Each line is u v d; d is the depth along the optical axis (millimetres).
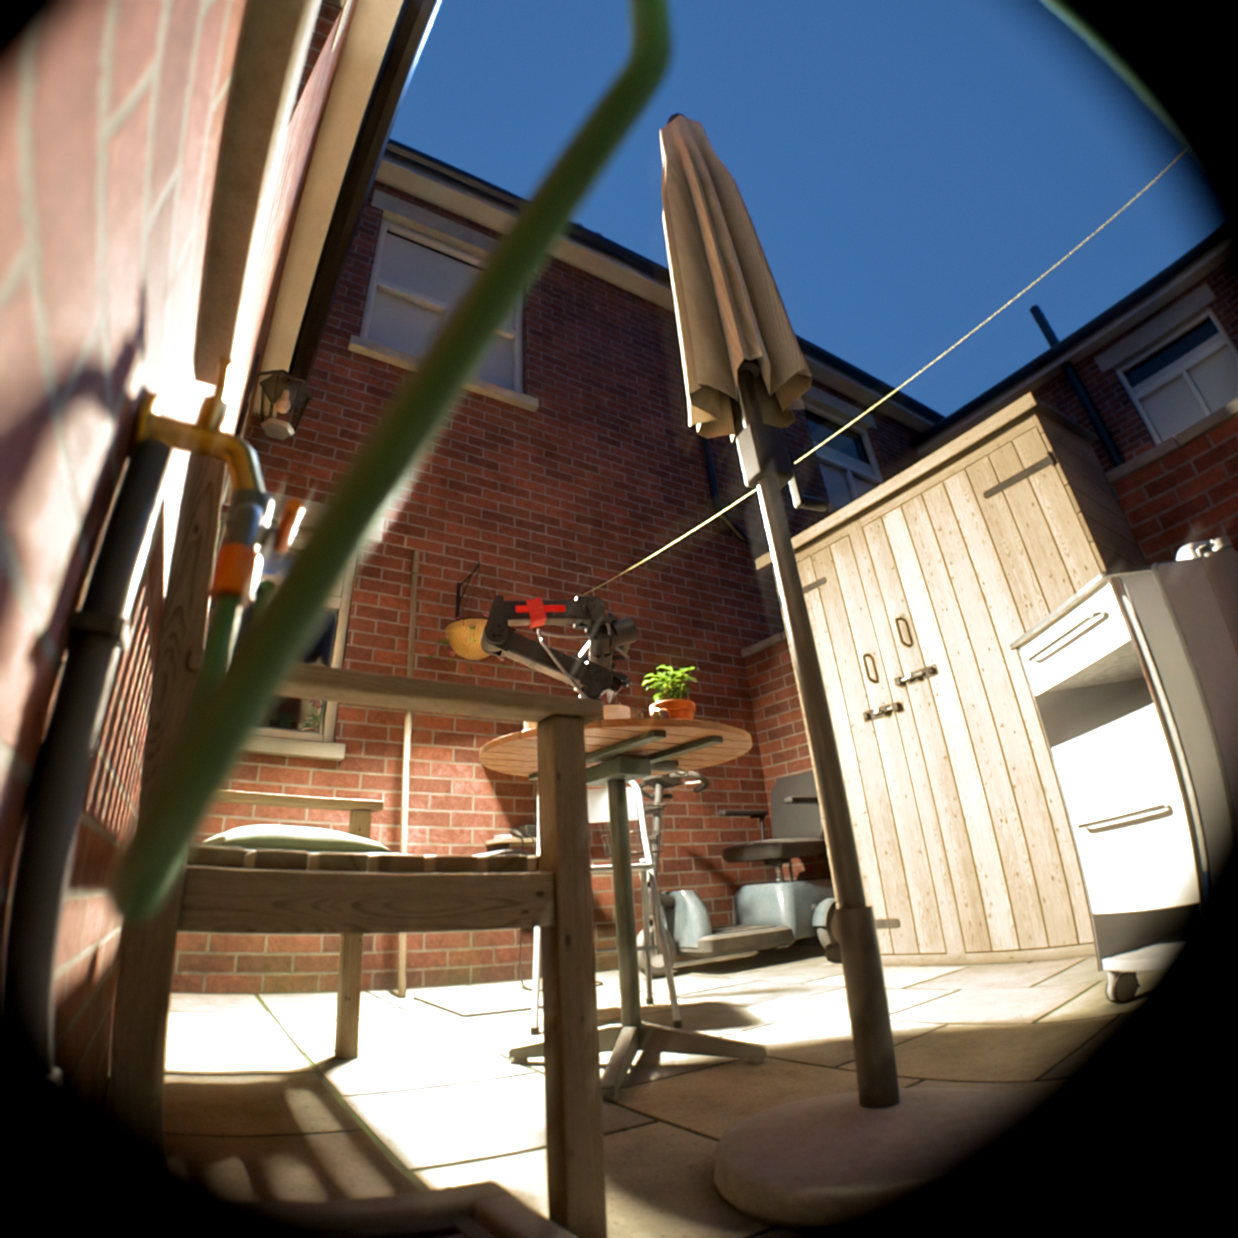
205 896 580
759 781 4070
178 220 459
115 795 847
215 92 441
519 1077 1286
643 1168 791
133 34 240
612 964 3078
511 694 824
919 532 2795
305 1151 834
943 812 2417
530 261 197
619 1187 732
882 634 2856
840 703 2974
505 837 2915
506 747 1527
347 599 3301
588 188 210
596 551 4241
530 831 3031
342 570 170
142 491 485
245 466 542
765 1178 618
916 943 2366
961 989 1763
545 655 1479
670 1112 1024
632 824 3488
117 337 382
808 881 3153
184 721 633
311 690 725
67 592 401
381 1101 1111
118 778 854
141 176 331
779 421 1328
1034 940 1987
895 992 1873
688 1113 1012
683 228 1458
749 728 4227
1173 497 2395
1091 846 1271
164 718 624
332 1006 2133
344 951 1536
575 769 832
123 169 297
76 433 345
